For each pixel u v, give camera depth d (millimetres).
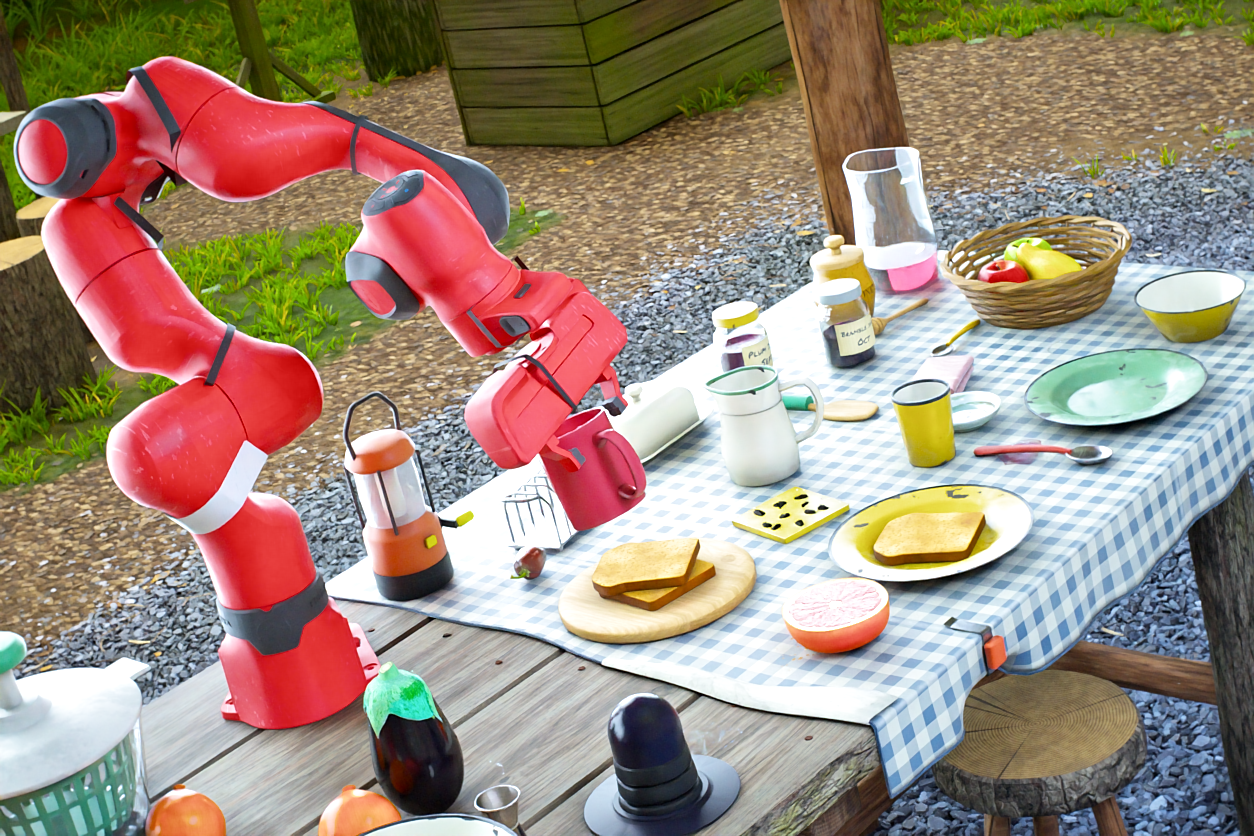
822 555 2461
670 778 2012
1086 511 2408
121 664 2293
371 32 9231
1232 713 2906
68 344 6125
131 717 2169
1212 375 2667
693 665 2293
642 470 2138
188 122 2196
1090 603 2358
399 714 2076
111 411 5986
